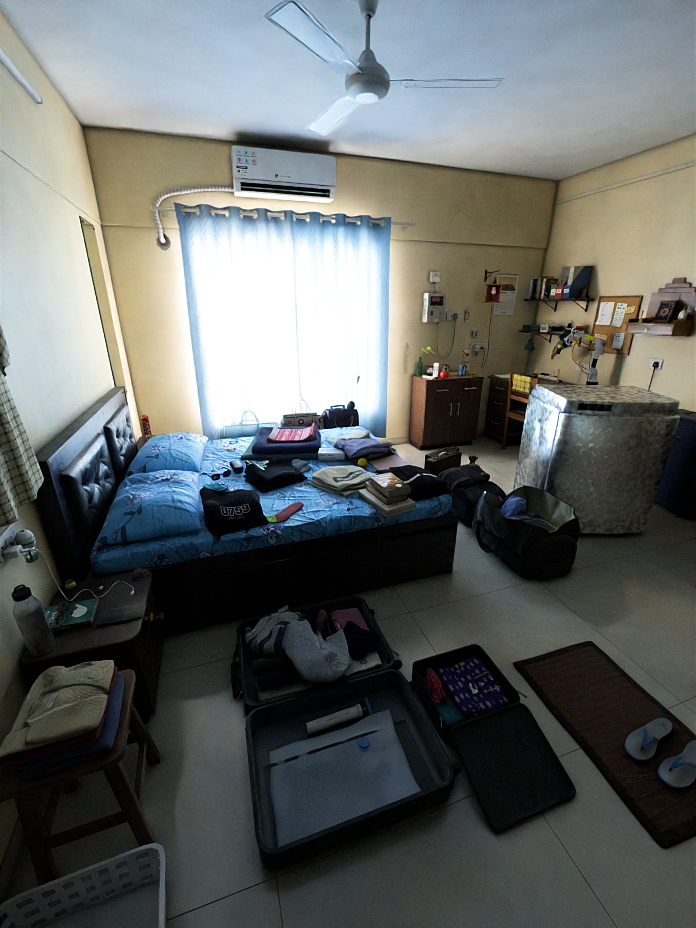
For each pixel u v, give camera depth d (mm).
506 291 4407
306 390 4017
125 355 3434
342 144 3215
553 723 1535
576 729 1502
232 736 1491
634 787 1313
